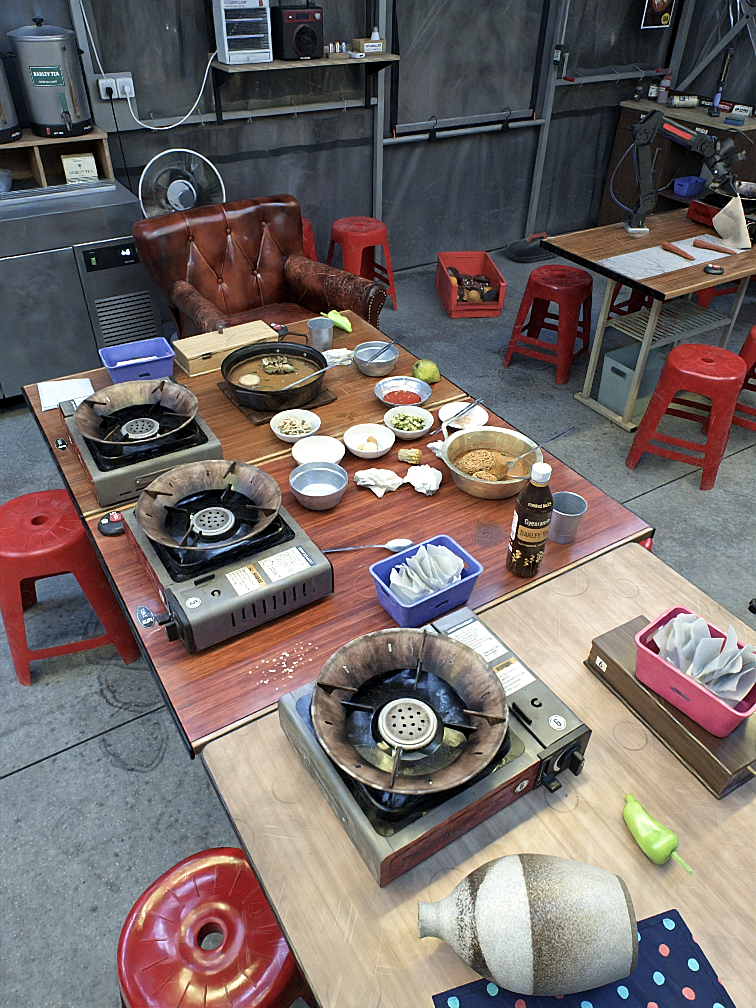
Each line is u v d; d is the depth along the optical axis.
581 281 3.380
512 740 1.021
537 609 1.339
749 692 1.094
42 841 1.757
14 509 2.021
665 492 2.879
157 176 3.329
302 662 1.261
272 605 1.296
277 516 1.402
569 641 1.280
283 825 1.012
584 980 0.788
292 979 1.145
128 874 1.699
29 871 1.701
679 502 2.830
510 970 0.787
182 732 1.150
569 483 1.678
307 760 1.035
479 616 1.324
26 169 3.180
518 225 4.989
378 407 1.930
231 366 1.965
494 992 0.856
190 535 1.496
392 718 1.035
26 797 1.844
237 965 1.146
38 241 2.850
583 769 1.086
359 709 1.037
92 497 1.613
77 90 2.932
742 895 0.947
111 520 1.518
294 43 3.313
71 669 2.160
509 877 0.827
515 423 3.264
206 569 1.311
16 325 2.977
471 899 0.826
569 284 3.350
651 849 0.958
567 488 1.663
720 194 3.030
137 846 1.750
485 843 0.996
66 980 1.527
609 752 1.109
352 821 0.940
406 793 0.898
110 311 3.147
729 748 1.044
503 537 1.526
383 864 0.898
